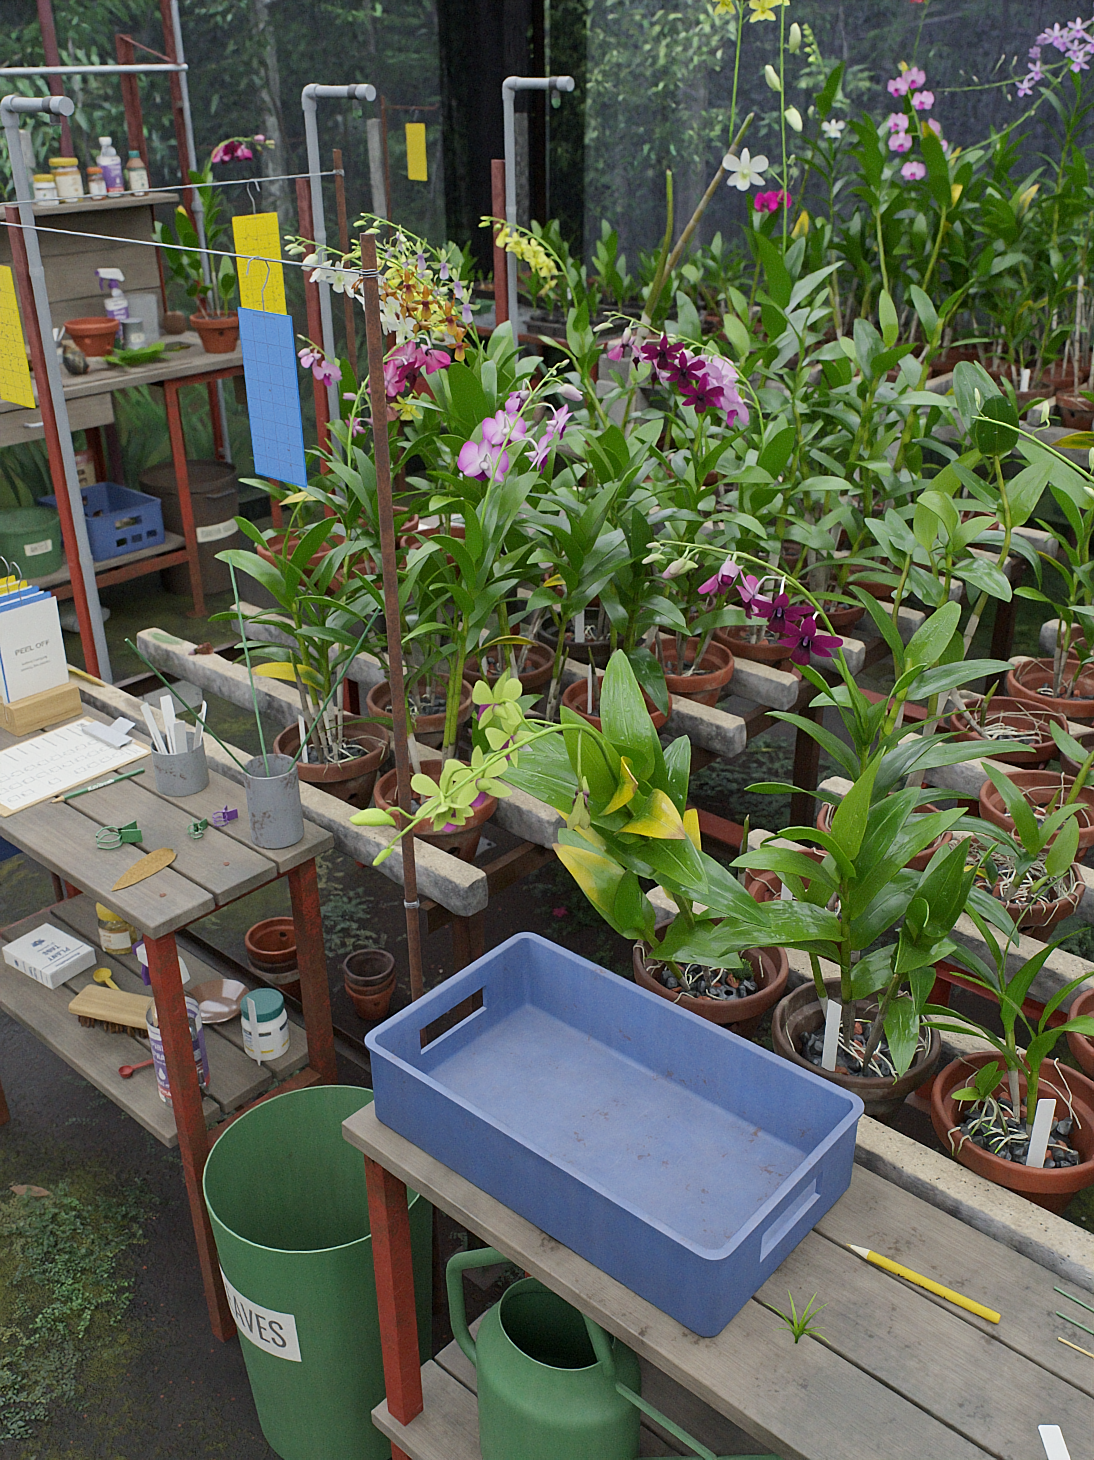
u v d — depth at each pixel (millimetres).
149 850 1850
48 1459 1913
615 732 1479
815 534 2335
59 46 4529
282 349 1566
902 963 1234
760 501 2206
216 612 4784
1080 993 1576
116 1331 2103
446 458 2186
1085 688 2280
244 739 3901
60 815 1936
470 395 1881
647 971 1583
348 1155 1971
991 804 1919
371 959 2786
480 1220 1259
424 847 1846
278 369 1583
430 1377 1614
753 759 3752
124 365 4259
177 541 4653
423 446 2525
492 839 3392
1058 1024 2263
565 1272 1204
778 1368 1114
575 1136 1345
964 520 3054
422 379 5895
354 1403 1814
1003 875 1771
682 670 2354
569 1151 1327
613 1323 1163
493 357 2239
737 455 2617
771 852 1266
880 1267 1206
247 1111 1878
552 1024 1500
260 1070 2043
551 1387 1378
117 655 4454
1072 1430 1061
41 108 2047
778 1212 1161
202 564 4875
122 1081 2025
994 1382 1100
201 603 4748
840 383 2931
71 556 2462
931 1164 1316
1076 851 1840
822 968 1595
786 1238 1194
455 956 1943
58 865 1821
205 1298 2156
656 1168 1306
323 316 2690
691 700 2297
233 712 4062
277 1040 2053
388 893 3180
